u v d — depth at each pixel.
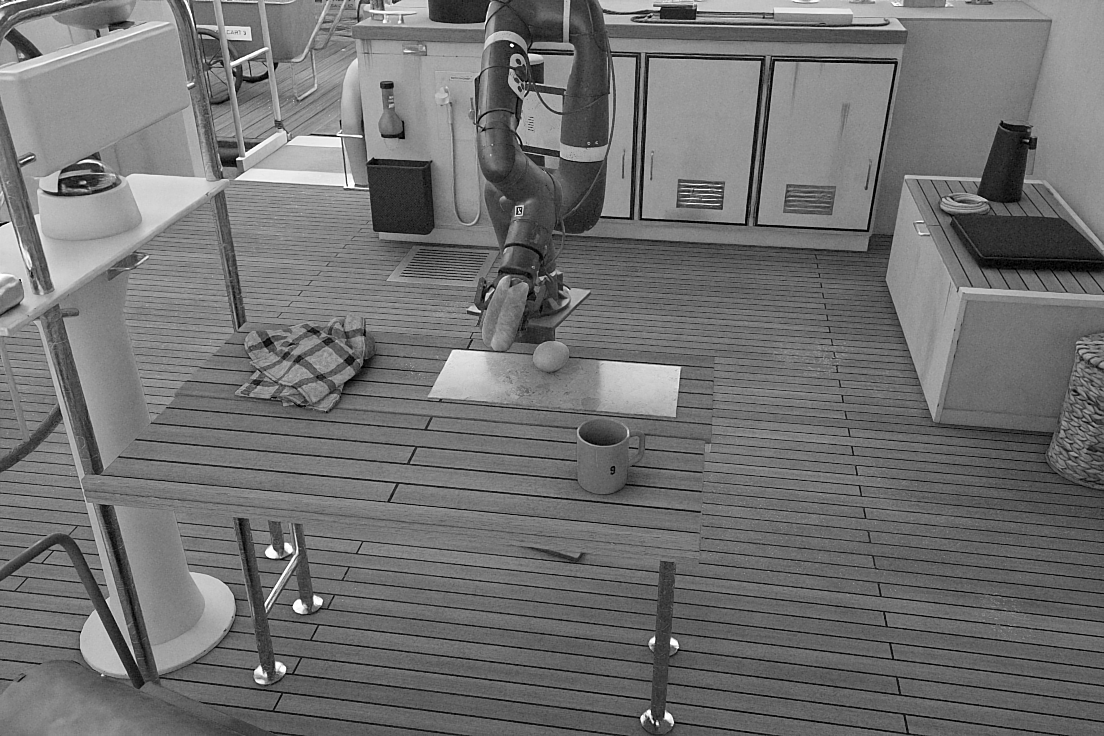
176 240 4.483
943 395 3.048
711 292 3.976
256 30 6.483
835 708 2.092
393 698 2.115
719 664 2.199
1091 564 2.504
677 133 4.173
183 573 2.238
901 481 2.818
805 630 2.293
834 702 2.106
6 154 1.445
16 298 1.497
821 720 2.064
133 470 1.584
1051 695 2.128
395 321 3.743
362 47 4.033
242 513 1.507
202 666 2.200
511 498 1.514
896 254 3.896
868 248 4.390
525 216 1.870
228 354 1.928
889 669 2.189
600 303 3.885
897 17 4.104
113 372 1.939
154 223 1.832
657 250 4.378
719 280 4.082
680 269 4.186
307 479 1.560
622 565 2.494
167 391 3.276
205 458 1.613
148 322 3.735
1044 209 3.505
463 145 4.162
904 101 4.251
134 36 1.735
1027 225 3.237
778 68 3.983
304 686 2.146
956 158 4.330
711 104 4.093
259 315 3.790
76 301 1.817
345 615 2.338
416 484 1.547
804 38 3.899
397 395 1.787
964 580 2.448
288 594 2.403
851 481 2.817
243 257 4.306
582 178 2.137
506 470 1.579
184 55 1.931
